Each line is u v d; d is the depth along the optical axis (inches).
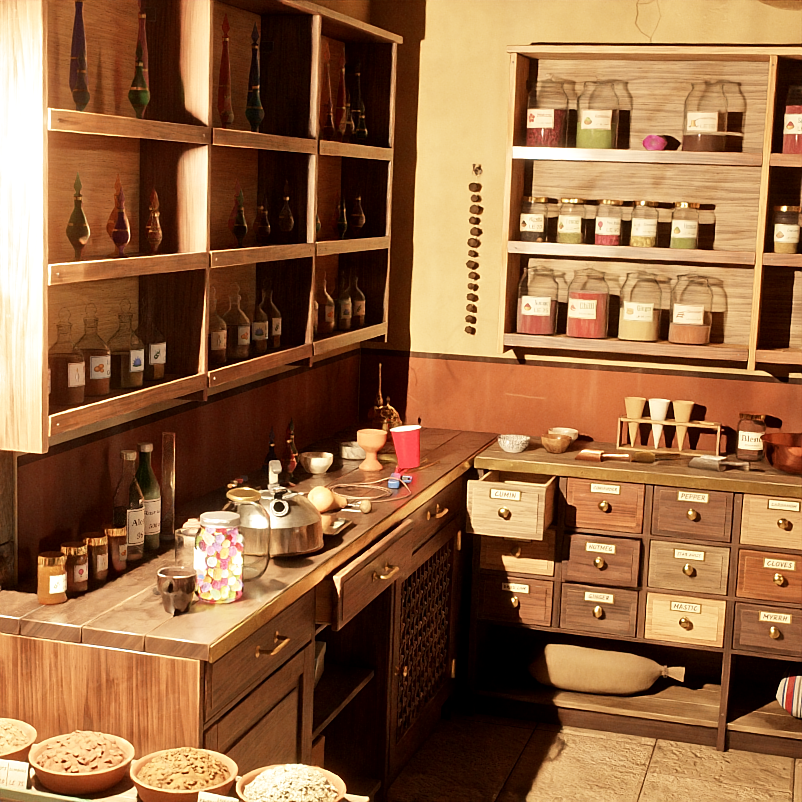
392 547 140.43
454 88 189.23
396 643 152.47
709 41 179.22
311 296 156.21
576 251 178.56
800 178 177.78
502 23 186.28
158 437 138.42
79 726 105.76
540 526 166.72
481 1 186.67
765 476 170.04
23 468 114.91
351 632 151.66
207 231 128.38
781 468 170.77
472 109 188.92
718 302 182.65
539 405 191.68
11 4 99.47
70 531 123.11
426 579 164.81
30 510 116.45
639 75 181.67
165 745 103.90
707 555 170.18
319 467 161.38
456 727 177.99
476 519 168.72
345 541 132.15
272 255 143.62
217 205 146.34
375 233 182.63
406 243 193.95
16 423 103.84
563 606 176.22
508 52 177.63
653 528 171.72
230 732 108.60
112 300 126.10
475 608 179.70
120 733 104.84
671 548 171.42
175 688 103.03
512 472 181.05
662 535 171.60
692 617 171.70
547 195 187.05
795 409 182.23
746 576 169.19
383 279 183.15
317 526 126.98
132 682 103.98
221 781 97.39
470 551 184.32
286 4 143.61
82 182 119.43
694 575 170.95
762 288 179.19
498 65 187.16
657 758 170.50
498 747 172.12
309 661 125.23
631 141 183.05
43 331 102.40
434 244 192.85
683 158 173.35
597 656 180.05
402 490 155.06
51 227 115.18
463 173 190.41
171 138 119.57
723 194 180.68
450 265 192.61
